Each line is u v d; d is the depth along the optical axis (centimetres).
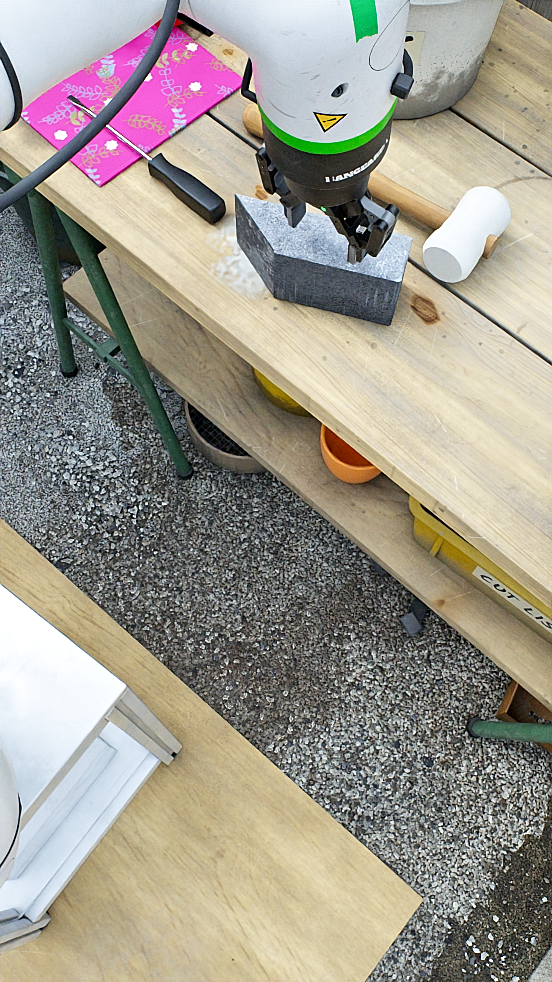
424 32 90.6
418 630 159.6
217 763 150.7
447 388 89.2
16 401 177.6
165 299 152.3
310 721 154.0
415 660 158.3
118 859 144.7
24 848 122.2
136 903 142.2
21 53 47.3
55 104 102.8
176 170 96.8
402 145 101.5
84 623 159.9
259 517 168.7
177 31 107.6
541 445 86.8
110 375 180.9
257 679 156.7
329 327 91.8
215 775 150.0
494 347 91.1
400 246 86.0
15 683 90.1
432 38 91.5
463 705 155.4
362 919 141.7
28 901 128.6
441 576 133.4
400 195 94.0
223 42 107.5
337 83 54.0
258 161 75.8
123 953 139.4
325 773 150.4
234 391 145.4
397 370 89.9
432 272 93.5
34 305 187.3
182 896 142.7
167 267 94.6
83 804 133.9
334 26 49.8
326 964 139.1
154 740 126.9
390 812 148.3
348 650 158.9
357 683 156.6
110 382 180.0
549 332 91.9
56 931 140.5
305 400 90.3
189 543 166.2
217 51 106.9
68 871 131.2
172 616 161.0
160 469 172.5
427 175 99.8
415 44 92.0
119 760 136.4
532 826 148.3
